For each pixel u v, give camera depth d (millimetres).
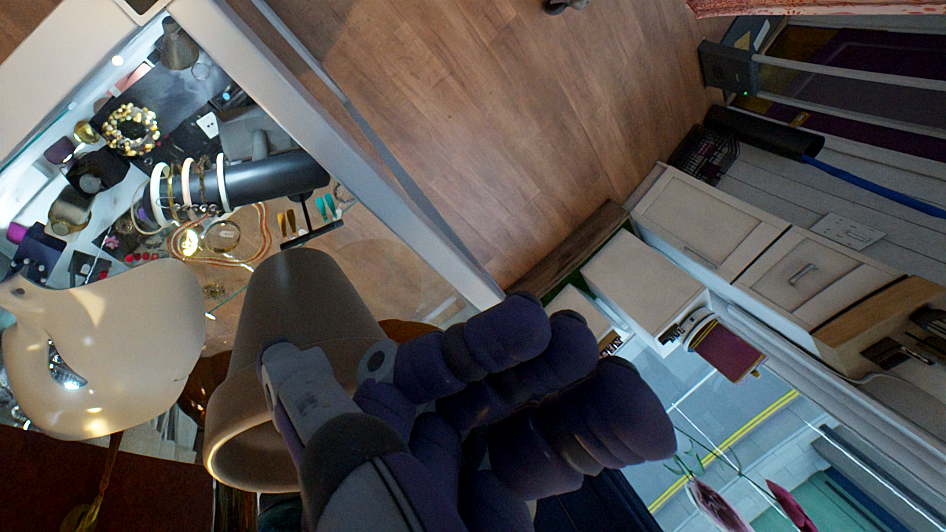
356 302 161
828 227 1206
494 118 1339
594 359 61
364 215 1323
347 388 105
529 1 1250
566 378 62
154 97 357
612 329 1252
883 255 1127
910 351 932
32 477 181
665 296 1161
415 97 1243
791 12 514
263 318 151
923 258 1100
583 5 1092
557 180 1511
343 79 1173
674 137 1684
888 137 1274
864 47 1480
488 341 69
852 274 974
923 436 939
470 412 72
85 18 153
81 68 157
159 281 175
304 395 67
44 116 159
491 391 71
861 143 1294
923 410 988
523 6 1249
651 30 1434
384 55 1182
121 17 156
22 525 168
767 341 1133
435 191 1365
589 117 1460
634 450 52
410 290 1485
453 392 70
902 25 1451
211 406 116
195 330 183
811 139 1282
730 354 1016
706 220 1298
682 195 1456
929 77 1329
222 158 365
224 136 464
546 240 1610
